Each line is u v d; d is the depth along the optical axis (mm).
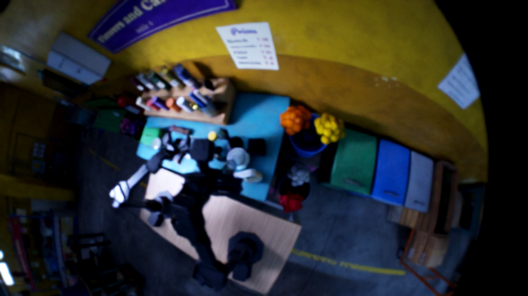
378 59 287
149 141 1096
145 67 871
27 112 2359
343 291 973
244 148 865
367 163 695
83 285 1242
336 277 1057
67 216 3156
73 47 520
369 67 346
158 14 400
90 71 703
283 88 749
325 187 1296
